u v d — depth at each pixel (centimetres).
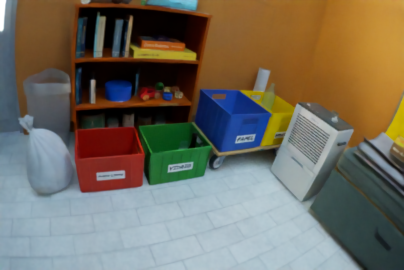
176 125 126.9
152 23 118.3
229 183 122.7
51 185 82.9
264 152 157.9
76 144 92.3
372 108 146.7
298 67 193.5
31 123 74.5
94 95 104.2
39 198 82.3
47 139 80.1
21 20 82.4
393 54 120.8
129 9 107.8
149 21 116.8
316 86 197.5
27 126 72.9
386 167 71.9
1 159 92.0
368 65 144.4
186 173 115.8
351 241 83.8
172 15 120.6
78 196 91.4
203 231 91.8
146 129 119.3
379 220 71.6
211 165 126.7
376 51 134.7
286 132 124.9
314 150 107.8
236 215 103.2
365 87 150.5
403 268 54.3
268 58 173.2
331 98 183.7
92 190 94.8
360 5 136.5
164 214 95.8
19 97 103.7
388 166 71.8
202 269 75.3
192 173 117.8
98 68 117.9
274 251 87.0
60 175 85.1
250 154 152.2
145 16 114.2
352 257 84.1
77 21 78.8
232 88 173.6
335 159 109.8
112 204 93.4
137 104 114.4
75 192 92.8
